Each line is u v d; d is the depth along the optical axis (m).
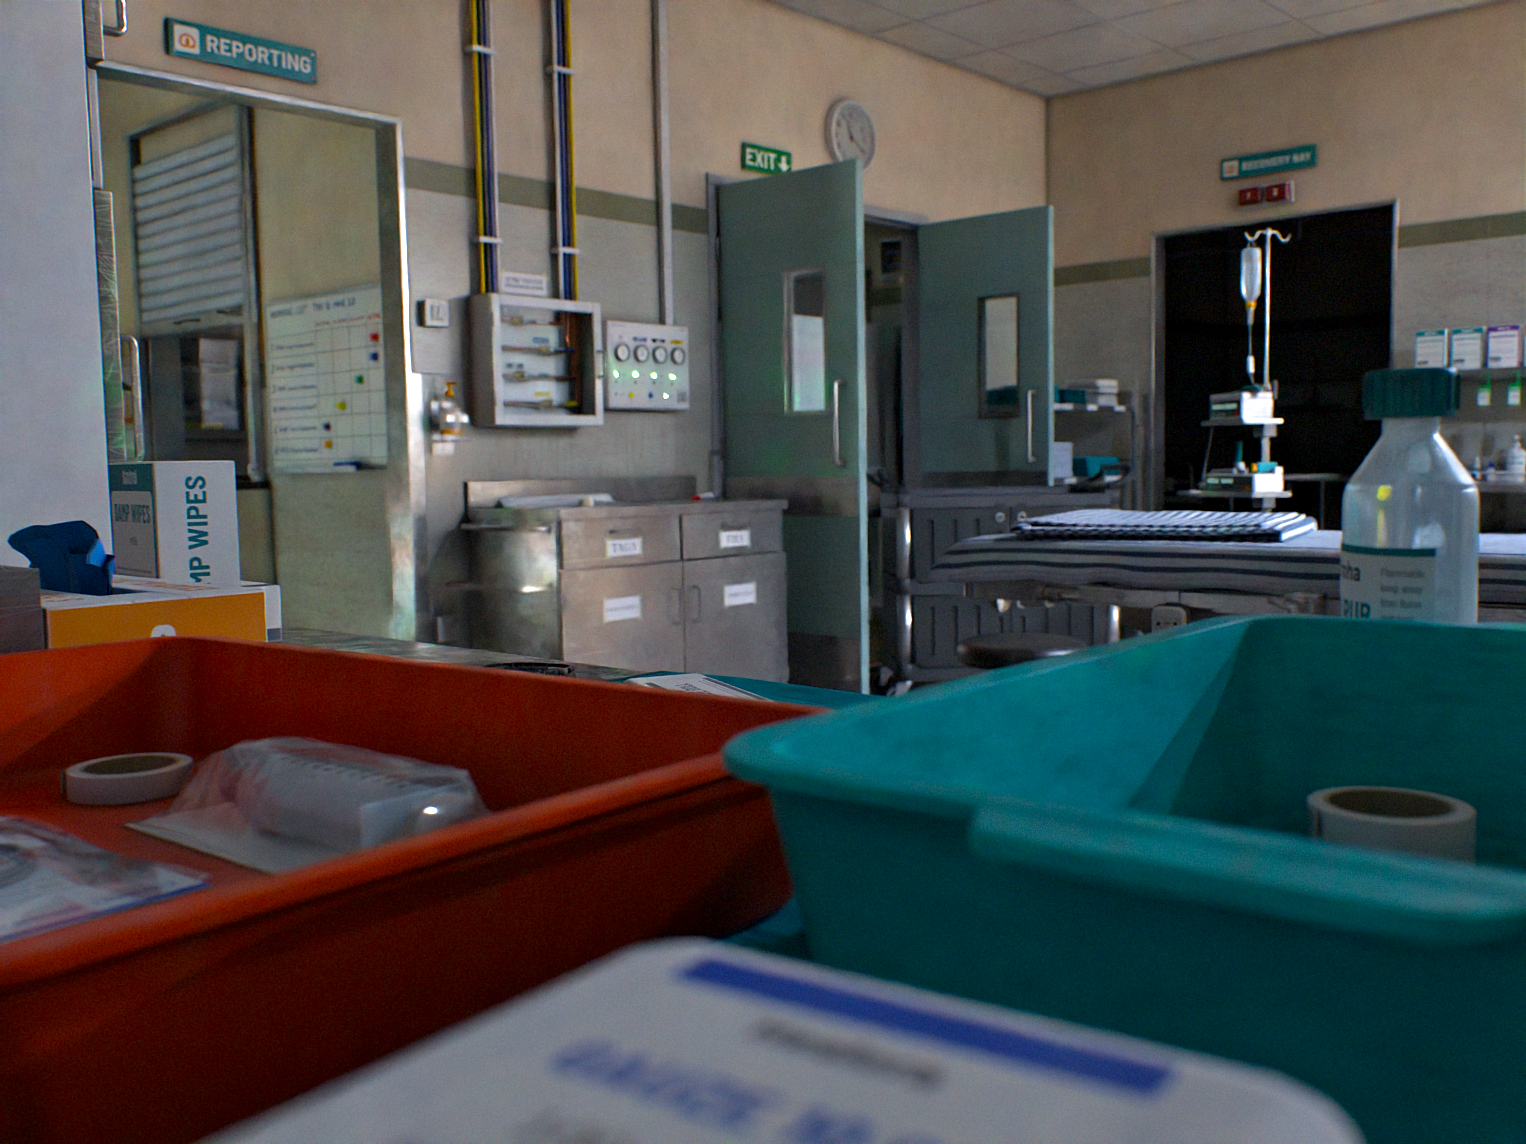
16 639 0.712
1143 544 2.497
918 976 0.300
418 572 4.611
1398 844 0.459
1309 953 0.241
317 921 0.307
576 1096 0.144
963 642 3.768
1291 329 10.642
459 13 4.649
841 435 5.239
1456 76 6.062
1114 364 7.245
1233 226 6.804
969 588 2.746
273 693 0.679
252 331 5.222
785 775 0.299
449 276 4.656
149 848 0.546
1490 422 6.065
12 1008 0.257
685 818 0.405
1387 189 6.287
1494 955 0.221
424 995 0.338
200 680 0.720
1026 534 2.715
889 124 6.407
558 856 0.365
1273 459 10.808
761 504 5.112
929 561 5.392
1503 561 2.093
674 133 5.403
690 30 5.443
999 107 7.076
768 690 0.911
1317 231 10.465
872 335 7.004
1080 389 7.021
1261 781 0.552
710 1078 0.148
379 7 4.425
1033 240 6.170
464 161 4.688
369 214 4.699
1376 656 0.541
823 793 0.293
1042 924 0.276
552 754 0.556
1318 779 0.551
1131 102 7.084
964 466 6.501
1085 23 6.146
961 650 3.737
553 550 4.449
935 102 6.666
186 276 5.536
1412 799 0.497
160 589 0.834
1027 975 0.281
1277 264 10.685
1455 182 6.096
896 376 7.162
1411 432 6.287
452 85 4.640
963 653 3.720
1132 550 2.501
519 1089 0.146
